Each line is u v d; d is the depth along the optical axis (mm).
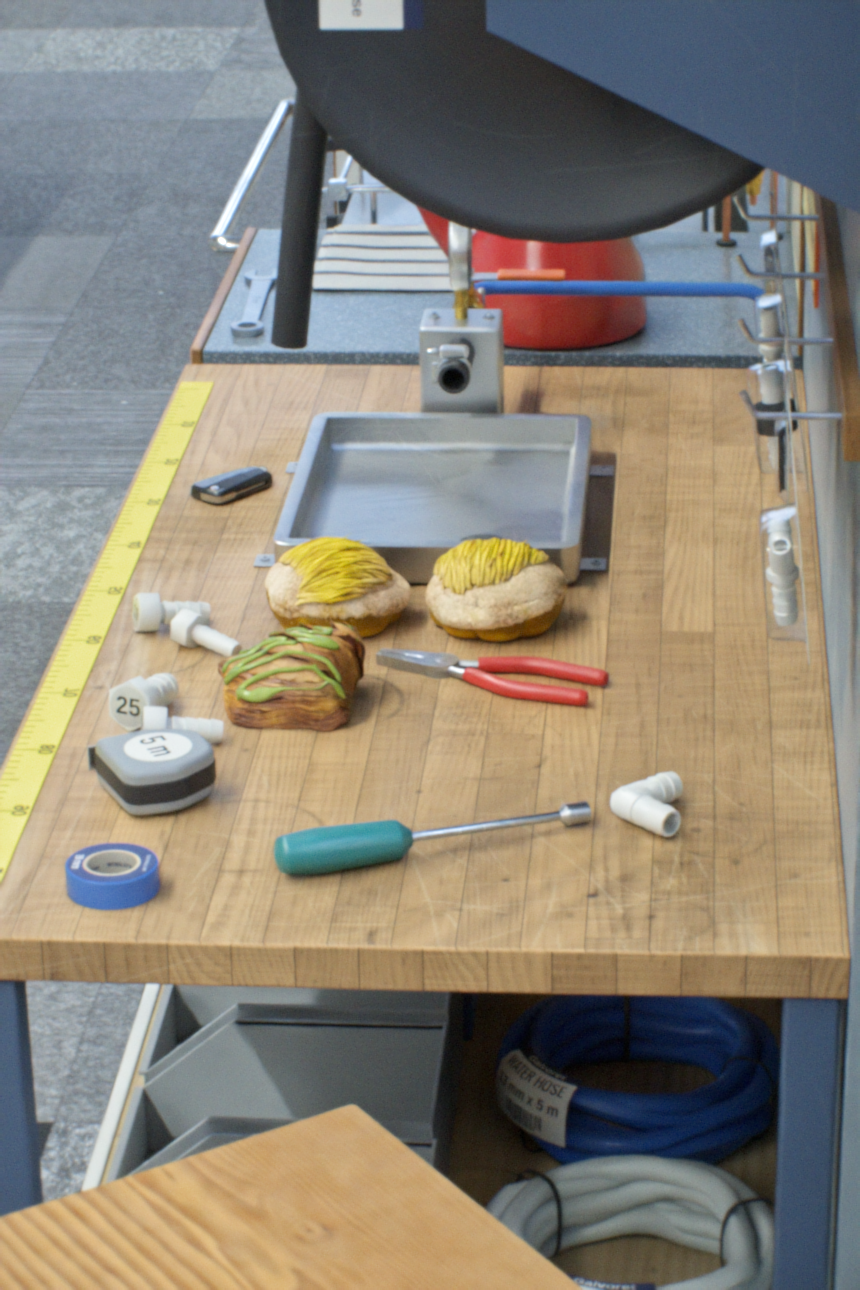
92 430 5773
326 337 3251
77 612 2609
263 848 2227
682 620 2578
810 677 2473
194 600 2632
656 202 1973
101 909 2147
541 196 1977
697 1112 2576
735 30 1877
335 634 2433
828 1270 2281
